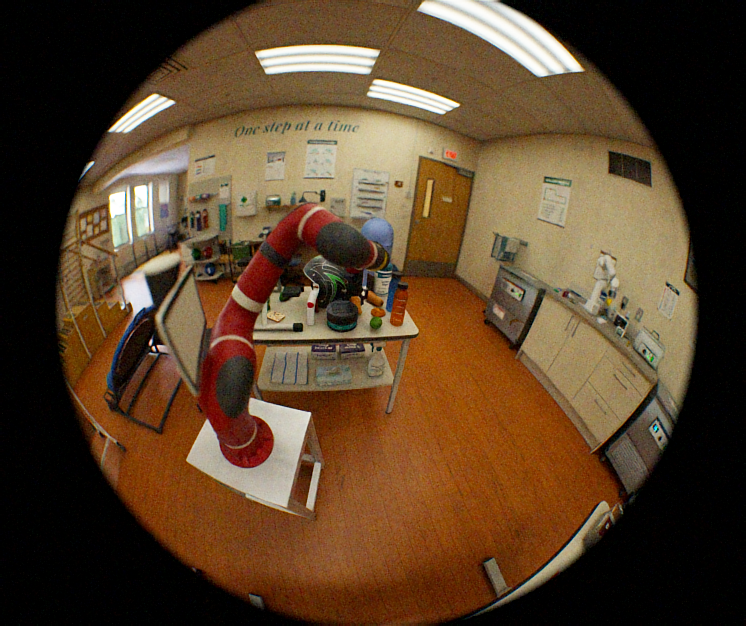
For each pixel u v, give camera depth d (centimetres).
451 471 96.5
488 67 76.4
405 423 129.5
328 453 103.6
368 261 56.5
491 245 302.8
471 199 334.5
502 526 55.4
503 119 165.4
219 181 223.8
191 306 31.7
